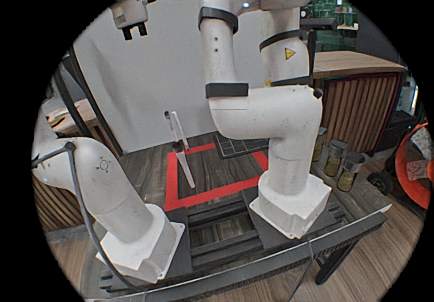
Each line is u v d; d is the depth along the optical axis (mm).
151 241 312
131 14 267
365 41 1365
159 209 371
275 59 315
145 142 814
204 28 221
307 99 239
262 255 386
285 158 293
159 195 573
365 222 409
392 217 1138
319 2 2327
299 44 295
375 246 1011
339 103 1193
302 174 315
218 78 237
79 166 201
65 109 1118
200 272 372
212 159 693
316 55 1422
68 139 218
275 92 247
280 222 363
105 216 252
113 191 245
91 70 579
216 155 711
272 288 938
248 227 445
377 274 878
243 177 591
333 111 1205
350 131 1386
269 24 303
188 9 555
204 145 782
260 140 752
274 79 339
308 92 242
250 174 598
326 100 1144
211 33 219
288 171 308
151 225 331
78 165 200
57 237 1334
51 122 943
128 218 278
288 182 325
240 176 596
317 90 236
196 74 700
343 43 2241
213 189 564
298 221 329
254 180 573
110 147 999
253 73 757
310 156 299
